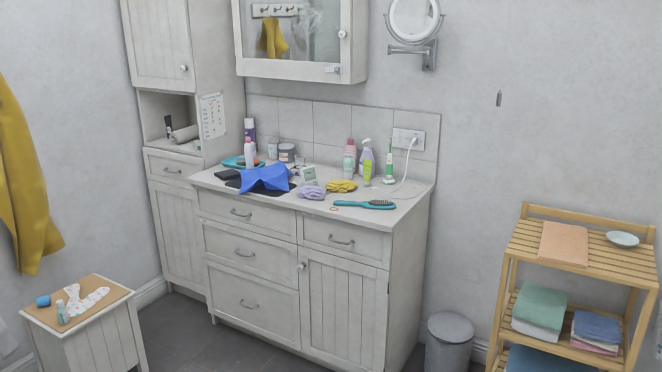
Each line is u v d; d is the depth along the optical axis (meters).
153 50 2.094
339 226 1.766
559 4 1.532
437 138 1.903
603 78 1.537
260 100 2.312
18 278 1.941
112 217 2.304
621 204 1.634
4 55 1.740
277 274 2.031
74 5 1.940
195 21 1.970
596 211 1.685
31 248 1.859
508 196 1.838
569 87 1.600
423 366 2.100
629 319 1.689
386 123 1.999
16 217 1.799
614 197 1.638
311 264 1.906
